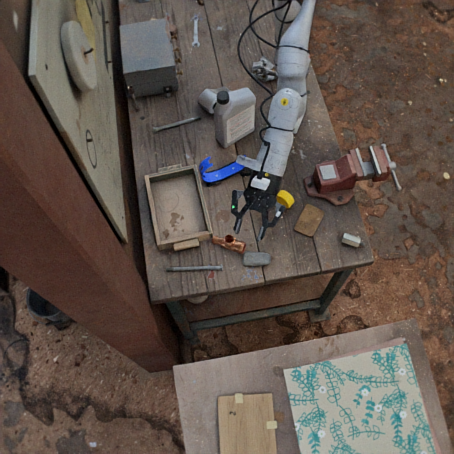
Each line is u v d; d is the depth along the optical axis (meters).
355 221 1.650
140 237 1.880
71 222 0.794
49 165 0.719
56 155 0.766
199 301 2.195
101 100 1.340
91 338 2.339
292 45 1.127
